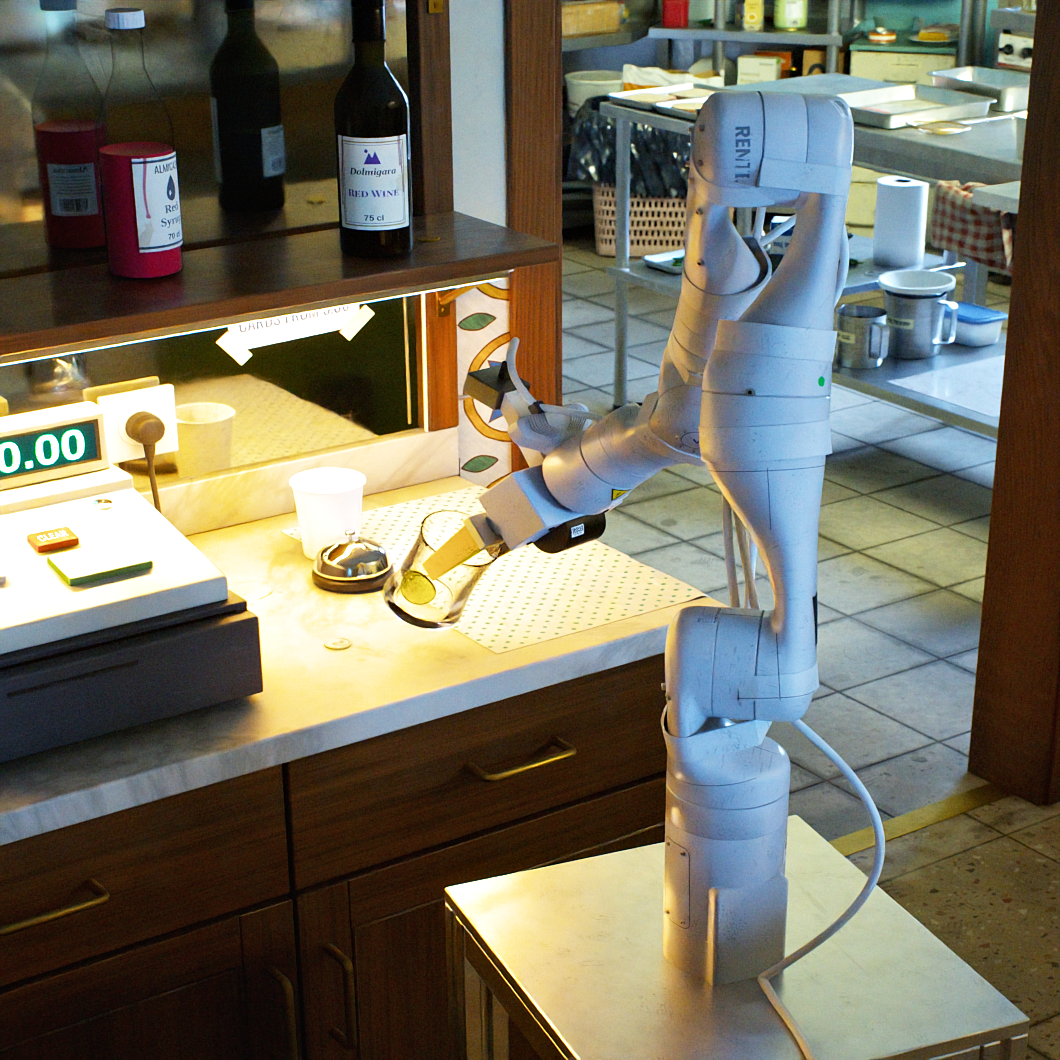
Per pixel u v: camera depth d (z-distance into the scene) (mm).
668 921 1718
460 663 2117
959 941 3174
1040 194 3211
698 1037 1635
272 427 2463
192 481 2418
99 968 1976
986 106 4756
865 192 7091
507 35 2458
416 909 2170
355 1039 2129
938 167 4531
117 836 1938
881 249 5307
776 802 1654
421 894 2166
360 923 2134
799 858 1884
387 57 2377
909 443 5252
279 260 2266
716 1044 1627
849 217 7141
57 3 2148
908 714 3873
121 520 2073
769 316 1570
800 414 1570
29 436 2079
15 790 1878
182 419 2394
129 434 2326
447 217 2445
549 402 2671
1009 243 4328
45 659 2045
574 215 7205
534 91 2497
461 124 2472
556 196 2577
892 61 6891
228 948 2052
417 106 2412
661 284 5164
